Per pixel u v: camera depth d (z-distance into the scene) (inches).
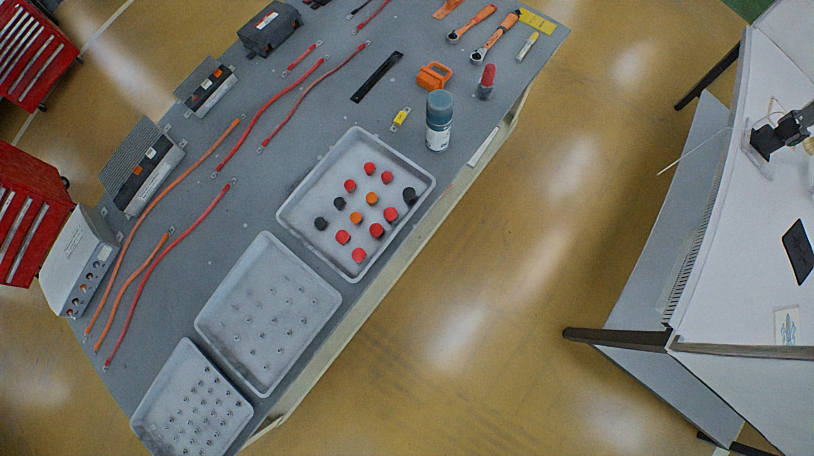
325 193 28.04
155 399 23.89
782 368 12.90
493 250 55.52
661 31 67.86
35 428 47.57
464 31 31.65
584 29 67.40
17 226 42.84
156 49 71.97
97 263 25.25
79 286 24.34
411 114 29.68
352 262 26.56
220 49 69.57
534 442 47.57
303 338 25.23
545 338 51.71
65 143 66.63
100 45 75.98
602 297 52.83
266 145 29.53
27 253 48.21
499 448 47.65
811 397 11.81
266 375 24.57
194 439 23.07
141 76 69.76
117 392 24.18
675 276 42.26
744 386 18.18
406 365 51.58
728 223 26.98
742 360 15.91
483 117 29.40
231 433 23.37
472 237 56.16
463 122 29.32
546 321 52.36
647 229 55.33
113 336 25.54
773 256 25.80
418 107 29.84
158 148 26.99
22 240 46.03
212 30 71.74
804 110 20.32
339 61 31.59
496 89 30.13
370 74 30.99
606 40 66.55
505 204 57.35
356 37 32.35
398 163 28.14
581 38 66.62
